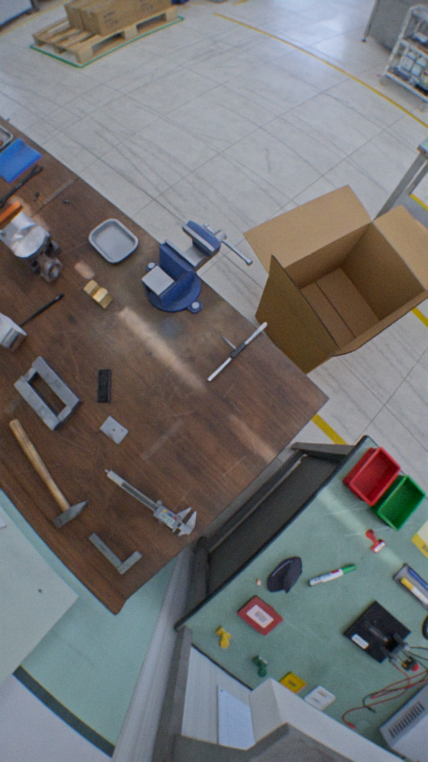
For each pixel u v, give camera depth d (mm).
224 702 579
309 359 1352
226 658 713
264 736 264
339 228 1277
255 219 1801
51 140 1945
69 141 1937
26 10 2477
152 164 1880
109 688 424
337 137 1944
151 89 2037
